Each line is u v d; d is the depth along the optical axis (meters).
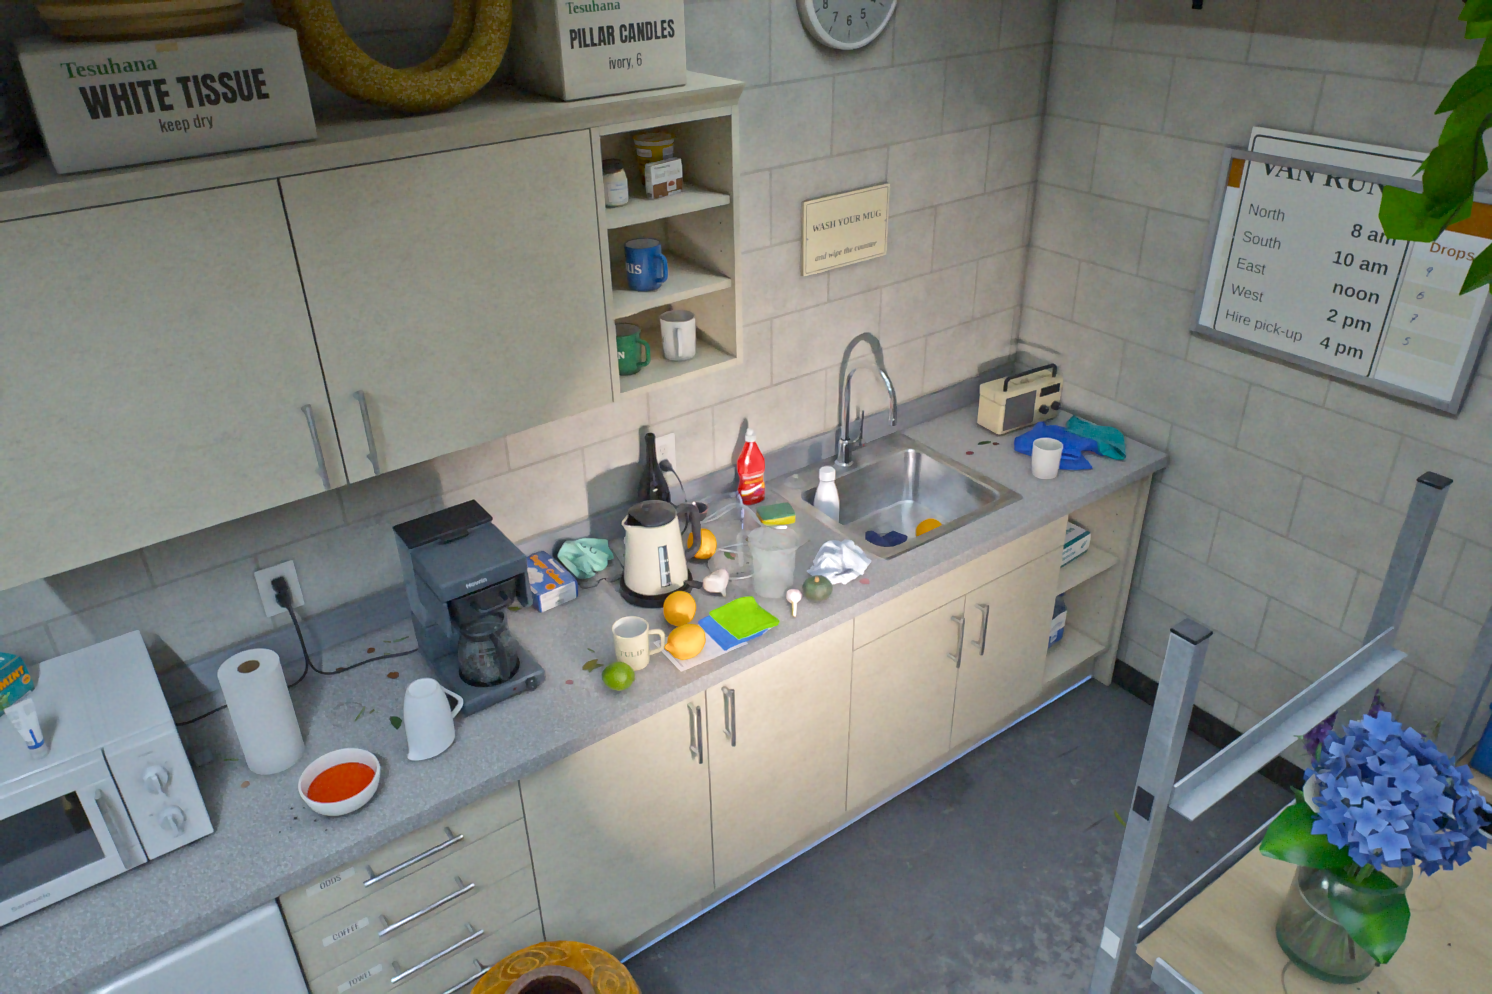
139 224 1.628
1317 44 2.489
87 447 1.710
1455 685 2.680
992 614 3.001
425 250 1.906
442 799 2.034
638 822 2.458
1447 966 1.308
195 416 1.788
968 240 3.194
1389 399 2.600
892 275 3.065
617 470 2.760
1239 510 3.034
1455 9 2.246
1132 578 3.431
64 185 1.532
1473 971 1.301
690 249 2.454
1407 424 2.583
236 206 1.698
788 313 2.890
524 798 2.212
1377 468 2.675
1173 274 2.978
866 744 2.888
